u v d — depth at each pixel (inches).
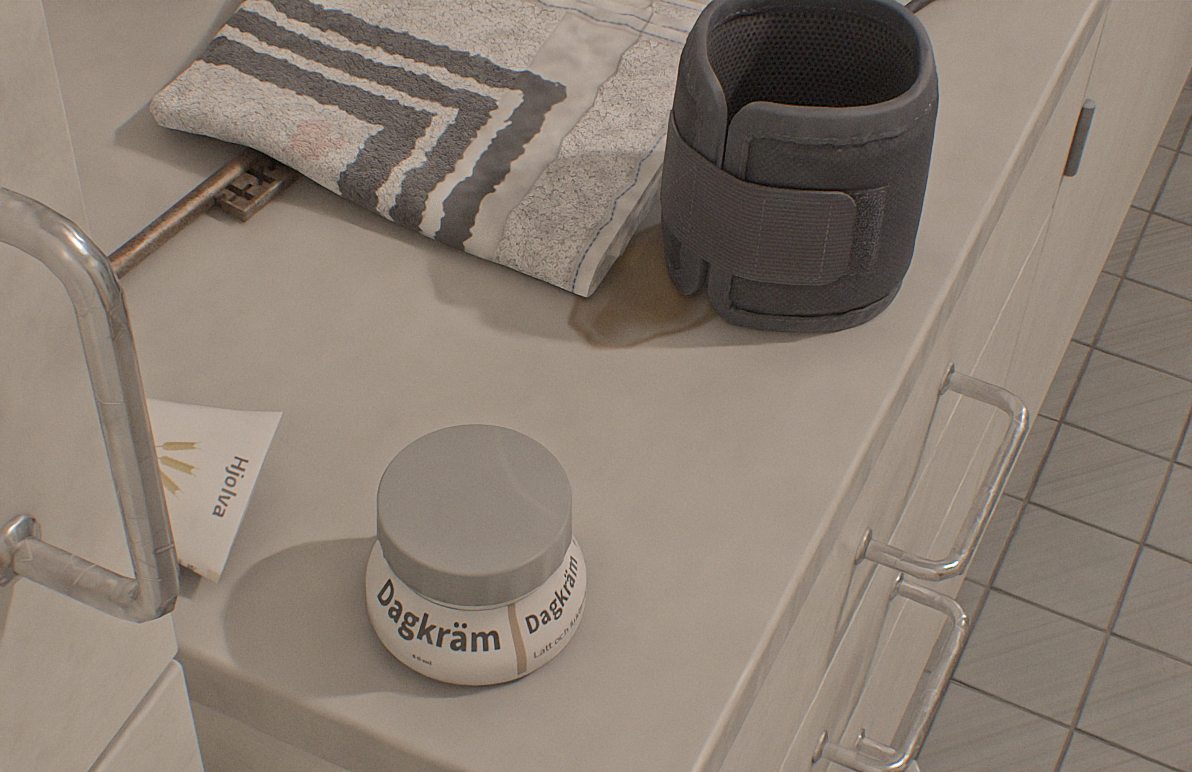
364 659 23.67
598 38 30.61
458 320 27.38
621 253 28.00
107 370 12.62
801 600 25.42
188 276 27.77
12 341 14.21
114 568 16.86
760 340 27.31
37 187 13.83
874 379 26.90
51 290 14.45
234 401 26.28
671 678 23.63
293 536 24.84
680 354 27.09
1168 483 69.86
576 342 27.18
